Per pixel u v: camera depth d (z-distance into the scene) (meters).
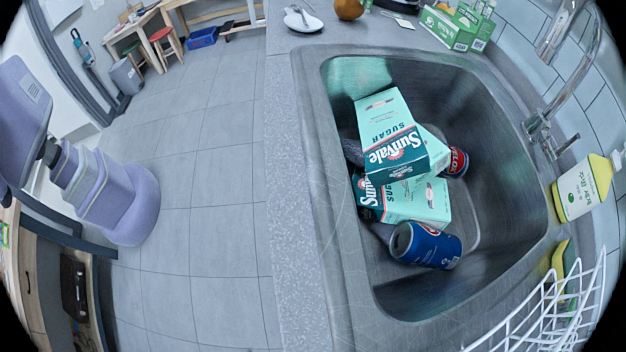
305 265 0.150
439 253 0.232
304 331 0.123
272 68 0.269
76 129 1.160
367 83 0.337
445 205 0.273
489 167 0.300
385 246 0.321
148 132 1.317
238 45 1.878
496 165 0.281
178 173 1.144
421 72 0.320
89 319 0.420
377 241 0.326
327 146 0.201
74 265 0.502
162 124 1.351
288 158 0.197
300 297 0.137
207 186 1.106
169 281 0.822
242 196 1.082
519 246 0.174
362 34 0.330
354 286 0.139
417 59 0.296
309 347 0.116
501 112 0.254
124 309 0.669
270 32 0.331
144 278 0.804
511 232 0.228
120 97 1.516
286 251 0.156
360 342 0.115
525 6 0.162
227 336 0.710
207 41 1.926
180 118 1.373
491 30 0.284
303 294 0.139
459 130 0.379
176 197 1.066
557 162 0.198
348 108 0.387
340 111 0.391
